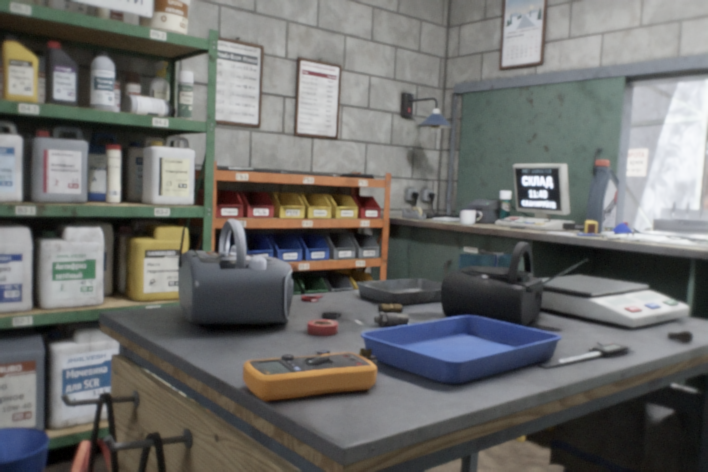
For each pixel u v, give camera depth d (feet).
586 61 11.296
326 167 12.076
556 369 3.414
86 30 8.304
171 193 8.737
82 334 8.252
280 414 2.582
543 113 11.872
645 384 3.912
